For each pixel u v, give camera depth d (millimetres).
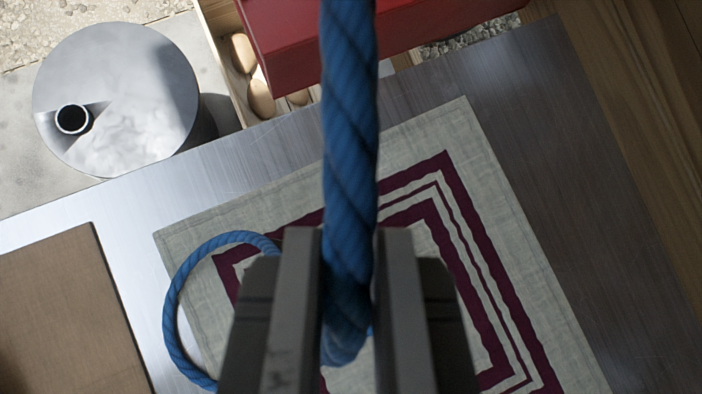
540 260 453
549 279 452
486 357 440
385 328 75
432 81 465
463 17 516
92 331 414
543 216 459
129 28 992
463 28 550
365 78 79
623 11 432
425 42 545
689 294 488
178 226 432
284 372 69
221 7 1232
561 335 447
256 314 82
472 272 447
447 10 480
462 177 456
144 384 413
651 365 451
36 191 1296
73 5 1357
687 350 455
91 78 975
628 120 477
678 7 380
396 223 447
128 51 986
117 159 962
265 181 443
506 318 445
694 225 448
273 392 66
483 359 439
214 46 1128
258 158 445
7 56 1330
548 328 447
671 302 459
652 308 457
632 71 448
